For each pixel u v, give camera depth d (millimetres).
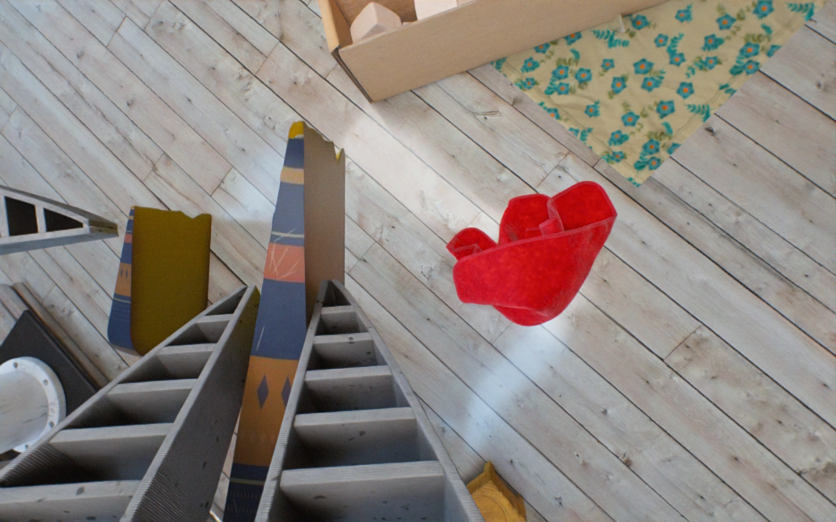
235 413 95
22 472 70
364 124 431
